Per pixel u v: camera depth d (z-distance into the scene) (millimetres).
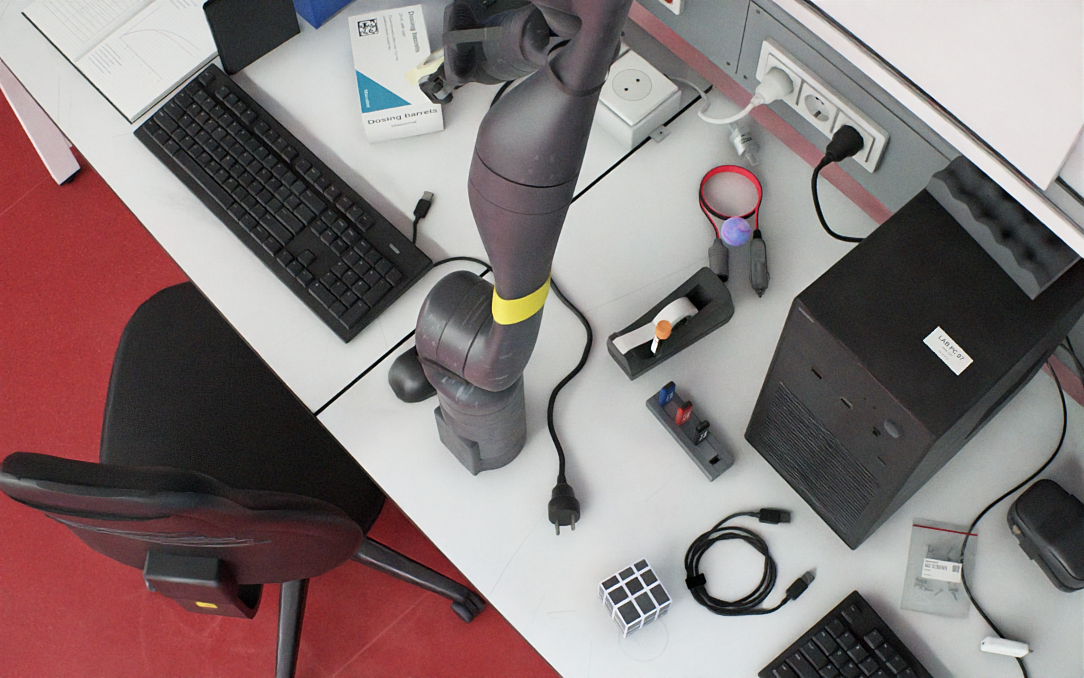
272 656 2326
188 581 1605
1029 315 1186
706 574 1468
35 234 2695
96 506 1264
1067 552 1408
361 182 1683
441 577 2288
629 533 1490
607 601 1418
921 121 1455
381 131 1687
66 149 2657
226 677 2309
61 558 2401
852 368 1189
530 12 1333
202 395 1895
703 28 1674
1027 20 841
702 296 1563
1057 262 1178
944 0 896
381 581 2384
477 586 1466
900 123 1481
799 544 1481
